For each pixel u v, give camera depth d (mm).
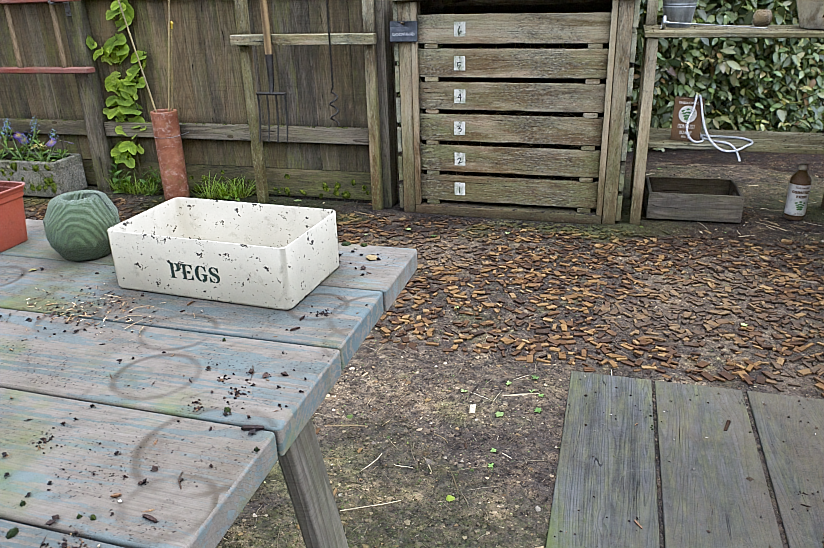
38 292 669
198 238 754
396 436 1720
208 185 3677
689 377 1942
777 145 2894
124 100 3639
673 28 2909
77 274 708
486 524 1438
